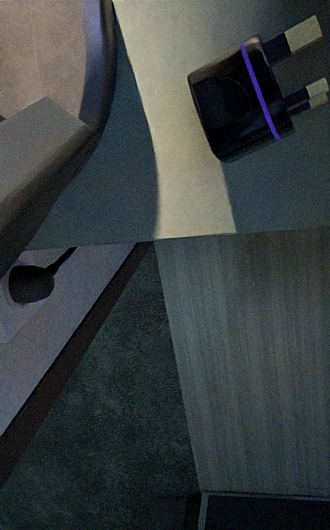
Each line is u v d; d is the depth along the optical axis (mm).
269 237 1002
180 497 1409
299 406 1175
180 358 1190
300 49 173
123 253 849
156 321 1158
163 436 1319
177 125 208
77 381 1298
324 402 1154
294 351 1111
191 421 1272
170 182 220
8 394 476
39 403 521
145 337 1186
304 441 1219
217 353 1159
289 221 216
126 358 1228
